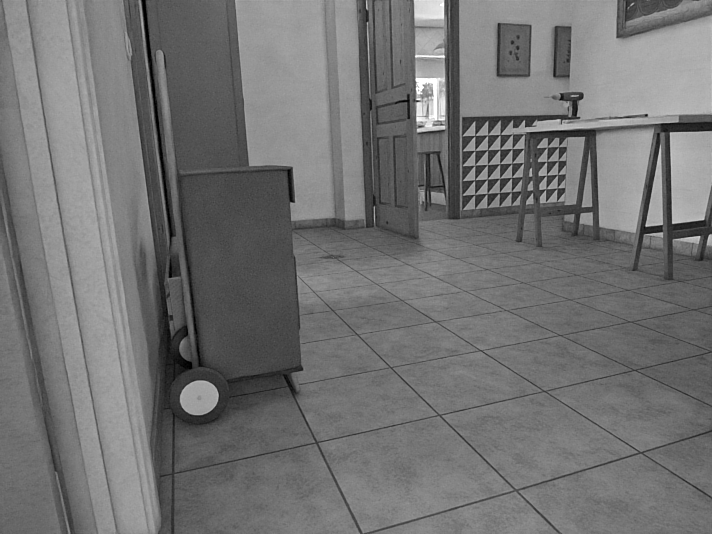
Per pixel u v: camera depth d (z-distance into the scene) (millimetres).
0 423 791
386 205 4447
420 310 2268
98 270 832
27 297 806
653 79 3158
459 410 1397
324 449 1243
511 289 2526
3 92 742
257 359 1433
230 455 1234
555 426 1294
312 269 3148
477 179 4985
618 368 1602
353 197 4625
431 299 2423
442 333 1978
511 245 3606
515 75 4872
